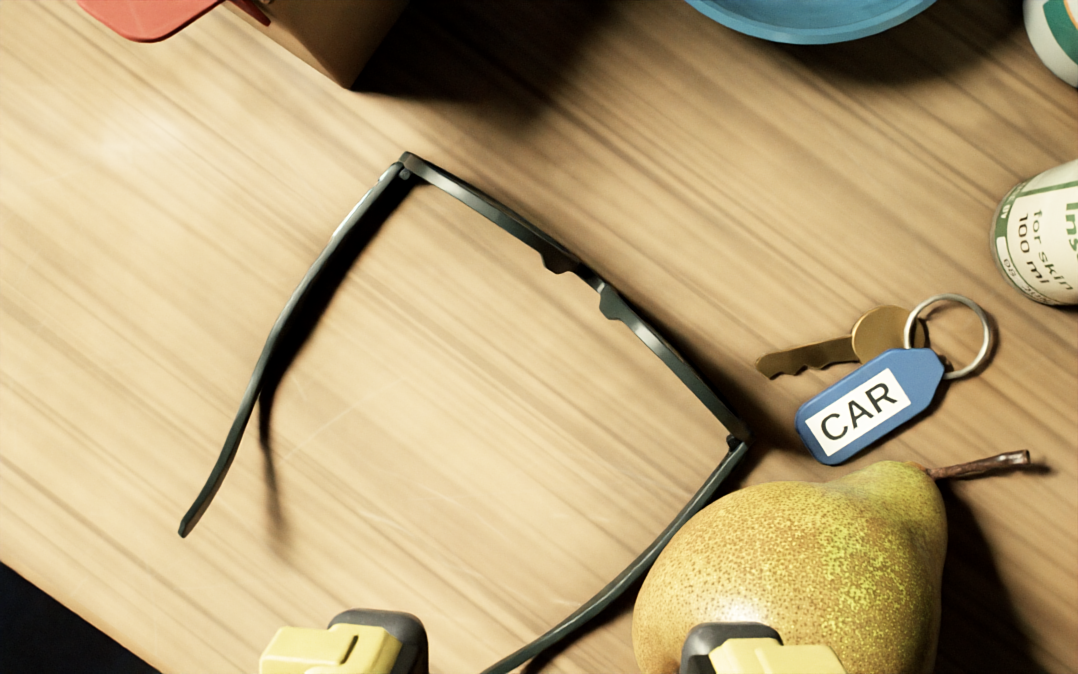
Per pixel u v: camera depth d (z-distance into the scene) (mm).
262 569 337
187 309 340
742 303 335
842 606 256
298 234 339
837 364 334
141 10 237
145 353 340
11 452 340
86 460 339
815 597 258
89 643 1198
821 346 331
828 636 254
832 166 336
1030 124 334
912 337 330
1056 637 330
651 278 336
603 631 333
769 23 306
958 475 332
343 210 339
